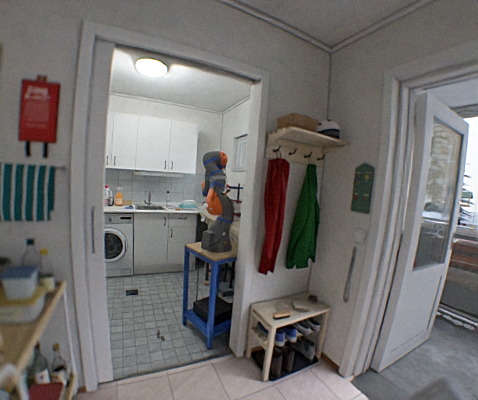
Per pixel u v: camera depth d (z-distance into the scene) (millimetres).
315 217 1557
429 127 1258
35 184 893
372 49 1296
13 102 853
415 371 1424
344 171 1537
